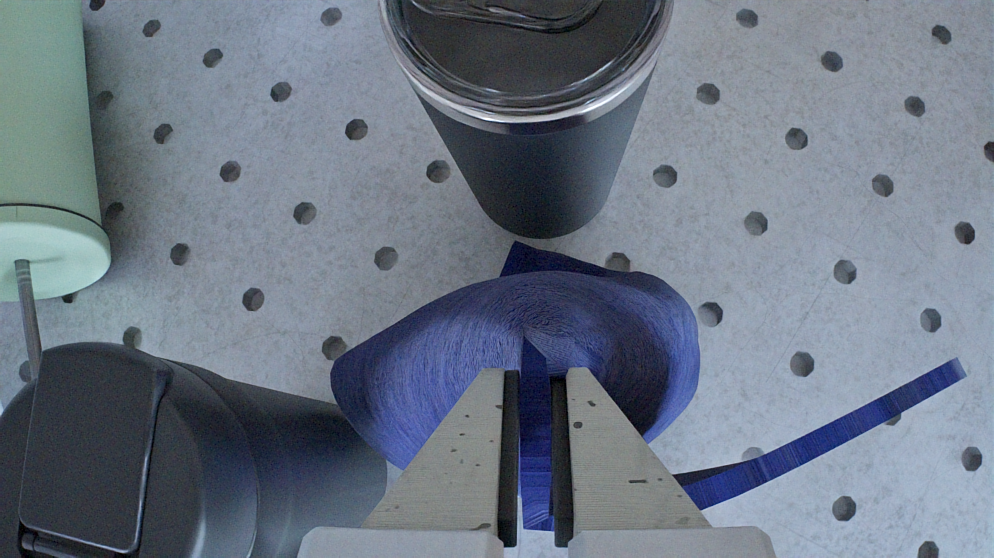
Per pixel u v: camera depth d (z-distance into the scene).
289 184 0.395
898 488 0.339
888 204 0.365
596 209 0.359
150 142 0.408
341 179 0.393
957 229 0.371
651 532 0.070
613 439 0.088
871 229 0.364
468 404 0.096
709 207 0.373
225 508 0.175
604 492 0.079
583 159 0.260
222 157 0.402
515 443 0.092
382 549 0.070
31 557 0.172
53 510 0.169
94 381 0.175
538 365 0.095
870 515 0.338
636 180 0.379
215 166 0.401
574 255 0.375
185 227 0.396
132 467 0.170
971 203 0.361
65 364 0.176
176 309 0.388
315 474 0.246
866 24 0.384
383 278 0.381
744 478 0.106
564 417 0.096
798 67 0.383
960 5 0.382
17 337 0.394
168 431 0.172
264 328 0.382
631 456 0.085
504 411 0.097
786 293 0.362
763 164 0.375
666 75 0.388
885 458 0.342
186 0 0.424
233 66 0.412
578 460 0.085
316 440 0.259
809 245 0.365
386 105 0.399
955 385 0.345
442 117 0.235
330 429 0.286
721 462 0.350
